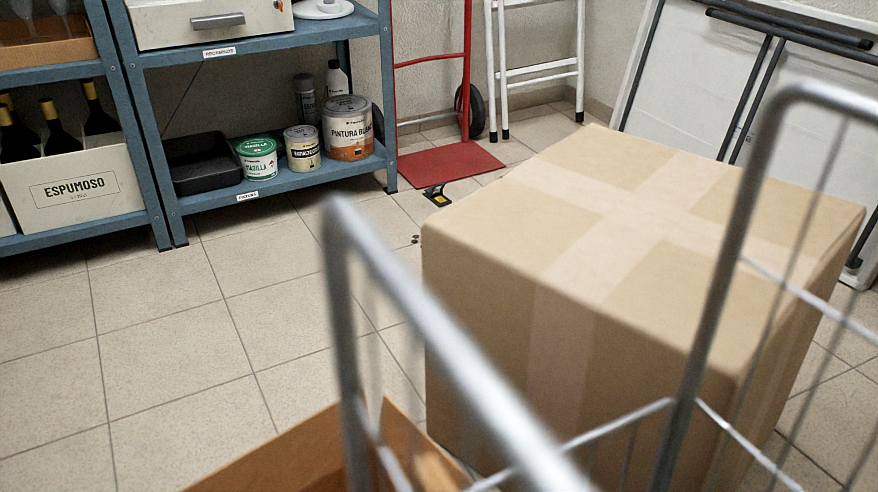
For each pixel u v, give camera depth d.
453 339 0.281
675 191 1.106
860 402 1.410
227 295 1.721
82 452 1.315
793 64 1.818
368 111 2.018
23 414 1.398
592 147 1.247
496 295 0.993
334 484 1.044
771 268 0.926
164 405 1.412
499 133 2.540
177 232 1.878
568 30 2.652
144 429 1.360
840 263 1.063
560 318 0.919
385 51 1.891
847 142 1.718
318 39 1.787
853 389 1.440
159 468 1.281
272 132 2.249
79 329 1.617
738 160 1.992
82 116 1.991
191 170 1.939
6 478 1.269
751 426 1.019
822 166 1.779
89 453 1.313
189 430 1.356
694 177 1.145
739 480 1.198
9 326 1.629
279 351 1.545
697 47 2.078
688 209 1.058
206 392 1.441
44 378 1.483
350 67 2.249
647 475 0.936
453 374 0.270
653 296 0.878
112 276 1.794
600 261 0.945
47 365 1.516
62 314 1.664
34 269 1.823
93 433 1.353
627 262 0.942
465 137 2.440
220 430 1.355
